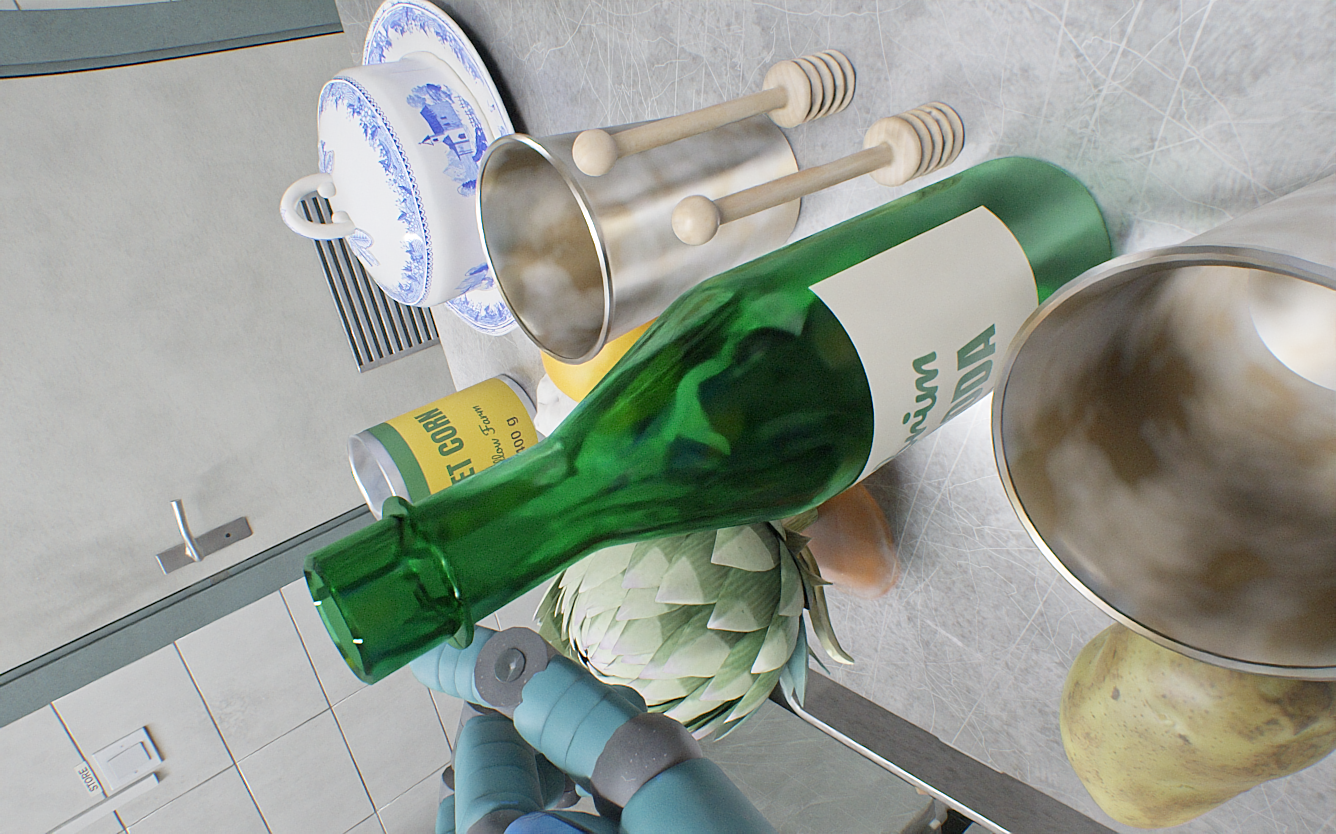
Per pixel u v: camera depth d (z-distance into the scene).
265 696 1.741
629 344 0.377
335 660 1.822
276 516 1.690
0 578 1.426
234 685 1.698
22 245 1.364
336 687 1.835
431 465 0.534
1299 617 0.154
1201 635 0.160
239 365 1.597
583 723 0.164
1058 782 0.341
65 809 1.552
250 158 1.546
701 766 0.155
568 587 0.331
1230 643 0.156
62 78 1.359
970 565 0.332
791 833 1.609
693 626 0.299
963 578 0.338
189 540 1.537
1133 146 0.230
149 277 1.480
